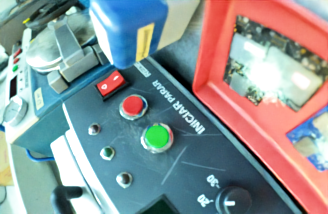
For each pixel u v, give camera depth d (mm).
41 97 210
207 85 140
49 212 368
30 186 368
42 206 358
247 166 117
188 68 162
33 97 213
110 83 162
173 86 163
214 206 103
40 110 198
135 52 98
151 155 127
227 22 82
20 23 502
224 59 106
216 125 142
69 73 202
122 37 73
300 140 76
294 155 89
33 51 232
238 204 89
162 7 74
